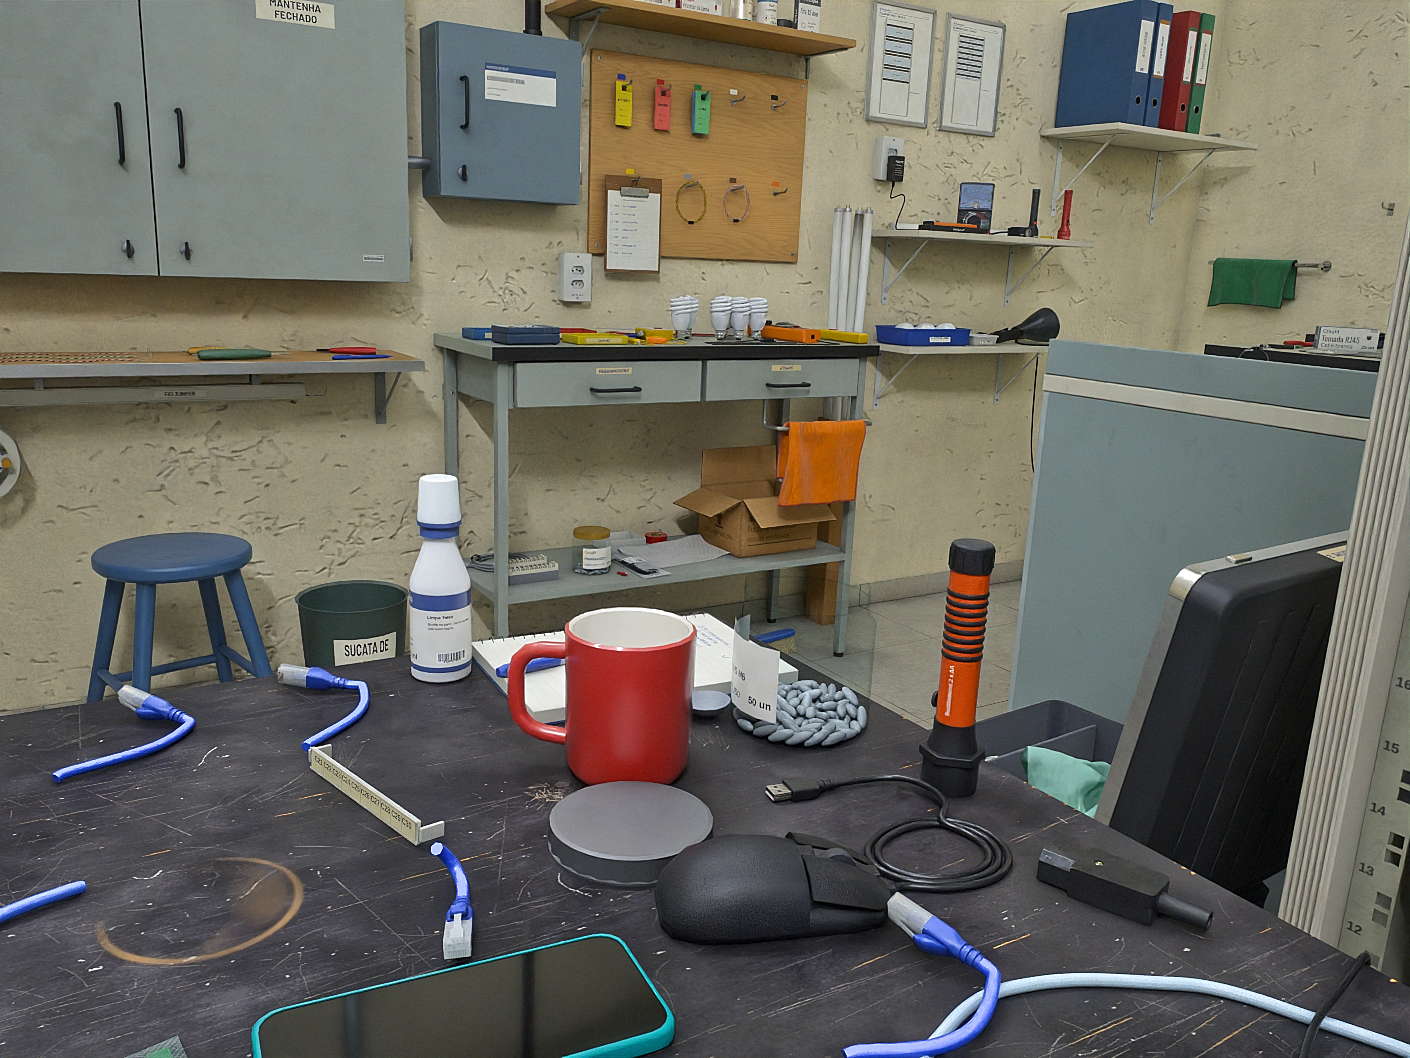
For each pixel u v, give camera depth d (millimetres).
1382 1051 470
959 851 616
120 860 571
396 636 2483
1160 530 1471
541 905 548
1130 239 3881
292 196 2289
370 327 2584
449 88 2434
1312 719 948
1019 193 3558
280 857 581
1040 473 1635
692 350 2609
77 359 2151
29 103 2022
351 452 2626
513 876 572
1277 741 924
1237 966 524
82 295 2267
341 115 2303
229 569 2193
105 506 2376
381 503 2691
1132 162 3800
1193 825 890
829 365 2840
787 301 3181
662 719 655
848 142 3169
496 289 2722
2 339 2212
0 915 510
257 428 2503
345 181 2336
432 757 701
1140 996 499
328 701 780
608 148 2776
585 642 646
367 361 2358
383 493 2688
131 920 522
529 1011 458
